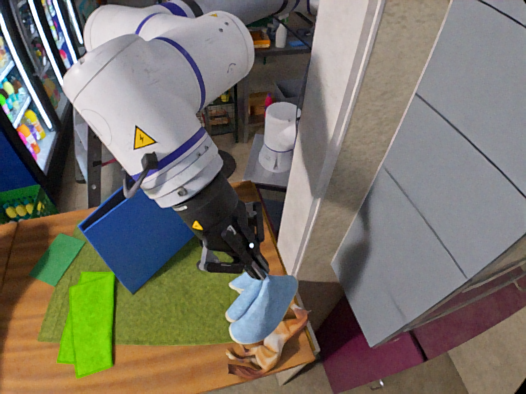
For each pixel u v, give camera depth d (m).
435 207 0.408
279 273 0.827
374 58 0.344
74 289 0.759
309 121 0.498
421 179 0.427
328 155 0.461
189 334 0.702
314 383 1.391
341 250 0.737
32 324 0.690
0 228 0.885
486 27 0.273
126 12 0.365
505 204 0.297
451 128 0.355
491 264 0.378
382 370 0.870
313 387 1.378
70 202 2.124
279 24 2.104
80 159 2.031
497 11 0.253
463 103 0.329
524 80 0.247
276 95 2.726
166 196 0.303
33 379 0.598
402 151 0.457
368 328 0.661
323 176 0.500
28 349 0.645
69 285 0.769
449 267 0.396
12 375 0.594
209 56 0.316
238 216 0.369
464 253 0.366
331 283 0.950
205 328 0.714
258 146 1.510
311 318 1.247
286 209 0.725
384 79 0.373
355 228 0.649
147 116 0.264
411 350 0.712
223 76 0.341
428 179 0.413
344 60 0.359
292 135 1.207
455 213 0.373
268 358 0.629
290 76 3.586
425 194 0.424
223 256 0.853
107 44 0.240
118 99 0.252
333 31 0.368
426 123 0.396
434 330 0.710
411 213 0.462
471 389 1.302
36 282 0.770
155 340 0.687
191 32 0.312
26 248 0.842
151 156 0.263
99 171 1.839
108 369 0.637
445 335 0.700
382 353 0.859
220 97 2.403
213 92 0.340
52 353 0.647
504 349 1.103
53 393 0.585
